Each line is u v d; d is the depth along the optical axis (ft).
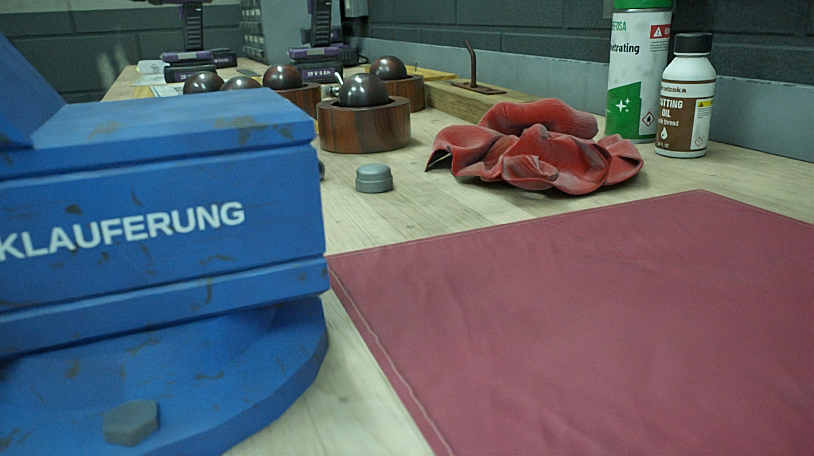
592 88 2.967
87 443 0.744
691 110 2.049
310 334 0.979
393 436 0.814
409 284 1.249
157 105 0.938
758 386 0.879
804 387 0.873
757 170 1.939
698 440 0.779
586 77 2.997
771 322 1.047
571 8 3.111
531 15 3.459
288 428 0.839
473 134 2.068
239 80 2.509
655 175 1.934
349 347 1.032
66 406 0.783
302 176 0.853
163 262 0.819
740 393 0.866
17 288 0.762
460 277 1.271
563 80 3.178
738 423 0.806
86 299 0.804
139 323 0.833
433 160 2.198
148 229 0.798
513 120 2.132
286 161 0.837
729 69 2.289
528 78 3.488
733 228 1.468
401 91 3.175
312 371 0.934
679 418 0.821
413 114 3.201
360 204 1.778
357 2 6.096
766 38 2.127
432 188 1.902
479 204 1.732
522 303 1.150
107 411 0.781
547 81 3.315
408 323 1.097
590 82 2.974
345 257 1.399
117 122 0.801
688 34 2.007
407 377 0.938
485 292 1.200
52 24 6.961
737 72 2.259
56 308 0.790
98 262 0.788
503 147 2.032
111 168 0.765
